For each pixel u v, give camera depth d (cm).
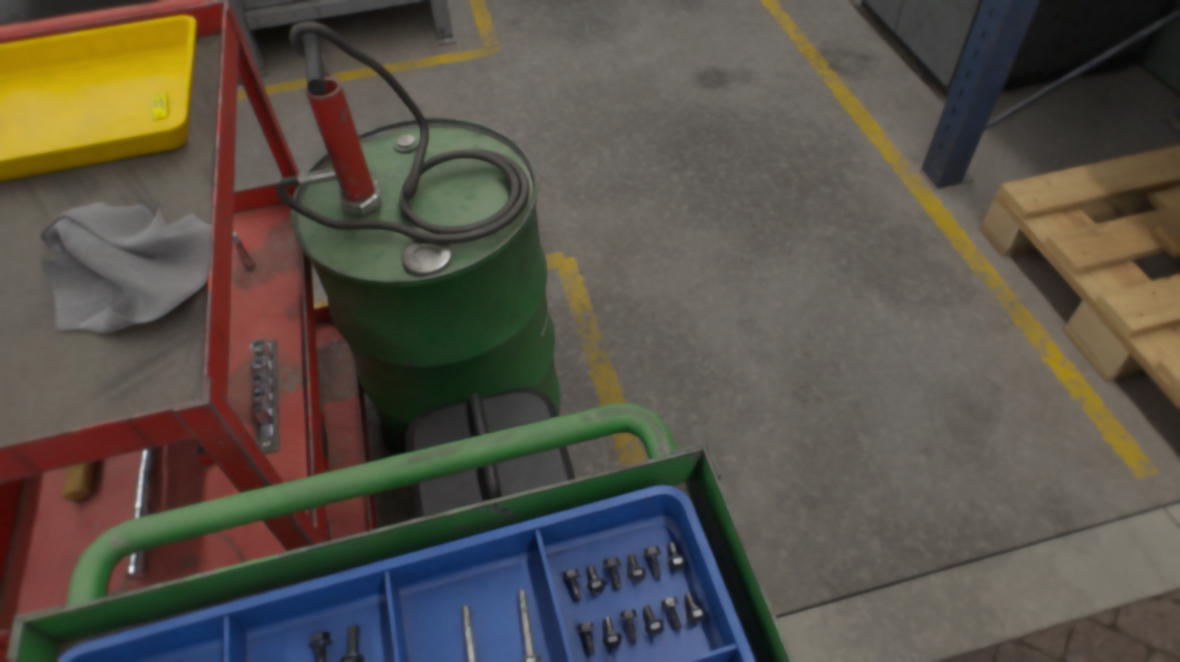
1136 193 180.8
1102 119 217.6
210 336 73.5
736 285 184.2
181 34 111.0
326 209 121.9
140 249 82.2
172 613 58.3
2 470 68.5
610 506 58.2
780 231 194.8
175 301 78.9
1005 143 212.7
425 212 120.7
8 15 238.1
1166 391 149.4
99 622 56.5
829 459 154.9
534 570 59.2
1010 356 168.8
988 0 169.1
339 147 109.8
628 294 183.6
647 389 166.8
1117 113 219.0
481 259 112.2
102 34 108.7
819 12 256.9
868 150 212.8
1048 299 178.3
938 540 143.8
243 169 217.0
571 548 60.1
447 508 111.7
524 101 232.1
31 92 106.3
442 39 253.5
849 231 194.0
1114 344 159.2
